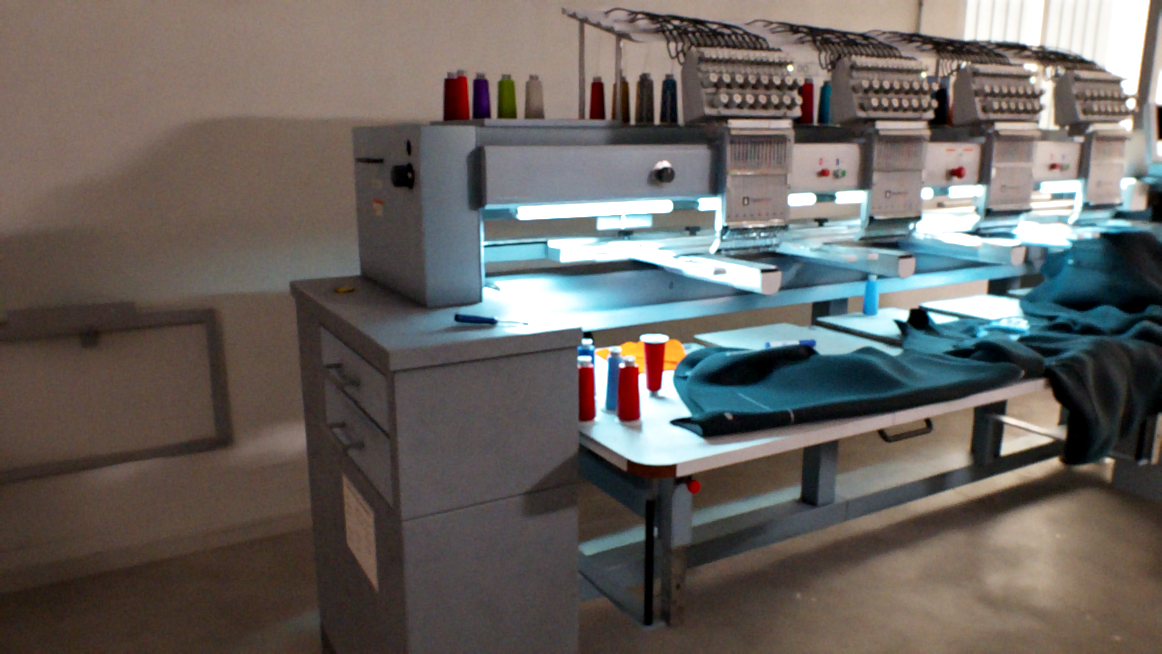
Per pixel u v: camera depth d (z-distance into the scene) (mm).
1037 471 3481
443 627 1436
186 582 2623
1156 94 3260
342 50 2754
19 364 2476
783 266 2440
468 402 1379
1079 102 2444
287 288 2810
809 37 2231
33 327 2435
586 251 2006
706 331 3726
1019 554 2789
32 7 2333
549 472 1483
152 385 2663
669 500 1676
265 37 2634
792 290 2452
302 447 2936
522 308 1600
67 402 2556
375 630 1595
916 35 2468
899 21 3945
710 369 1794
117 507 2680
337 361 1630
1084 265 2507
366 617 1650
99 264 2529
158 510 2742
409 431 1338
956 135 2431
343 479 1691
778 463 3572
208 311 2675
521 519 1472
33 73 2362
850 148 2027
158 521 2749
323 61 2731
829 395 1719
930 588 2580
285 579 2640
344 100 2786
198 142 2598
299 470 2946
